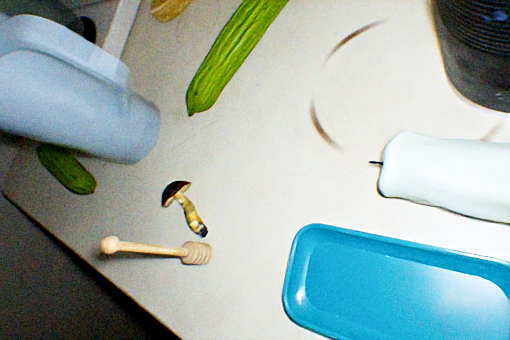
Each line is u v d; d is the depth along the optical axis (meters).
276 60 0.333
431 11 0.260
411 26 0.265
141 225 0.380
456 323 0.197
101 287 0.898
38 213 0.517
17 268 0.722
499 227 0.202
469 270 0.199
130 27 0.496
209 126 0.361
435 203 0.200
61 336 0.840
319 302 0.243
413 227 0.228
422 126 0.241
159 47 0.453
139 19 0.501
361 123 0.267
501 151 0.174
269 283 0.275
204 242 0.324
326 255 0.249
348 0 0.305
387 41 0.273
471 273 0.199
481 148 0.183
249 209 0.305
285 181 0.292
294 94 0.310
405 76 0.258
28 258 0.735
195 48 0.409
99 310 0.910
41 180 0.540
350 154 0.266
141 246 0.254
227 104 0.355
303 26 0.326
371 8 0.289
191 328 0.306
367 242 0.232
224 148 0.341
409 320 0.210
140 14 0.504
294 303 0.249
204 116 0.369
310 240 0.257
